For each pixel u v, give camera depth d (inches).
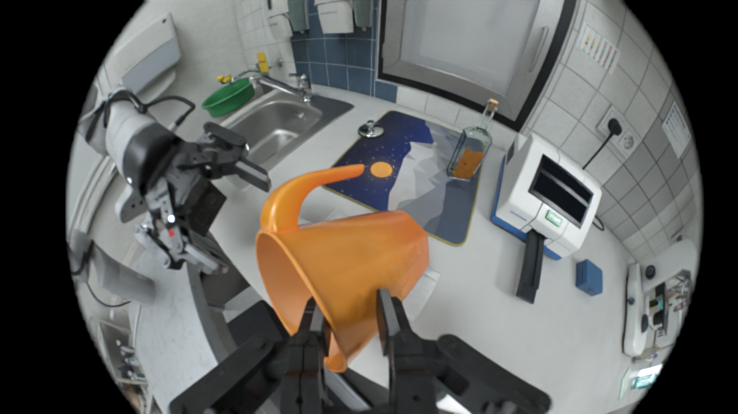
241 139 5.41
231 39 19.47
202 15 9.52
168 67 10.06
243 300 32.62
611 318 7.47
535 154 9.40
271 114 23.05
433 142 17.22
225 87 24.94
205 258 3.91
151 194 3.13
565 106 10.33
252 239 11.02
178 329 8.08
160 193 3.20
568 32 5.23
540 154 9.27
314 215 12.35
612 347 5.61
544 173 9.27
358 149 15.96
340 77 21.84
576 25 4.03
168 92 14.43
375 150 15.99
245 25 17.88
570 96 9.33
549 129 13.03
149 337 5.82
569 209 8.78
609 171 10.23
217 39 16.75
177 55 10.17
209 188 6.74
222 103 20.97
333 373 27.52
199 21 10.07
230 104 22.25
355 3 10.35
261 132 23.47
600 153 10.16
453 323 9.13
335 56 19.28
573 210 8.66
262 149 23.77
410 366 2.13
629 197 9.16
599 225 13.59
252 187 13.35
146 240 2.72
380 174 14.48
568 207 8.80
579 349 6.89
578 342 7.26
